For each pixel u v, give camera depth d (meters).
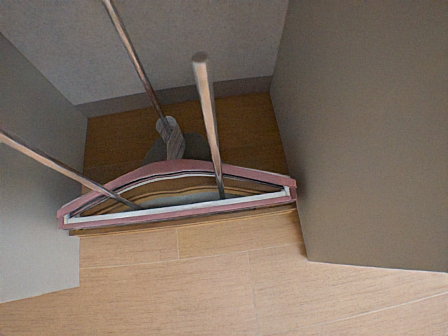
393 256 0.201
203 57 0.132
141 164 0.526
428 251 0.159
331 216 0.332
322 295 0.437
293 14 0.353
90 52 0.401
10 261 0.303
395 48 0.166
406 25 0.150
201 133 0.564
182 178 0.448
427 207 0.157
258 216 0.459
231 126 0.568
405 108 0.167
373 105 0.206
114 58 0.425
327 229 0.350
